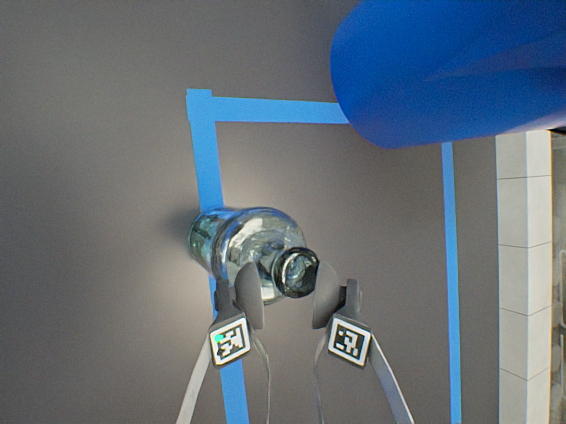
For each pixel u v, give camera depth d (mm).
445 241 499
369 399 443
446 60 251
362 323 137
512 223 639
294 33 370
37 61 265
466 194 517
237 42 341
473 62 228
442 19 238
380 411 453
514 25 195
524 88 224
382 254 442
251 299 159
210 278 338
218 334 137
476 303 541
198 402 337
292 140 374
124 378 305
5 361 263
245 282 163
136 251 305
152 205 310
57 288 278
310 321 395
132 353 307
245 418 362
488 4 206
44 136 270
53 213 275
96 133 287
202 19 324
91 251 289
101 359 295
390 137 386
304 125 380
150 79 305
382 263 443
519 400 657
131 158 300
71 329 284
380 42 303
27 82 263
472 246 530
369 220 430
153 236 312
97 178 289
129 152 299
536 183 620
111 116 292
